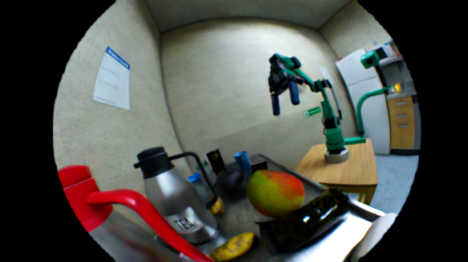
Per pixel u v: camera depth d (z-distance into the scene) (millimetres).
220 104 867
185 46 823
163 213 130
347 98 1151
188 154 207
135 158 296
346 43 796
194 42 836
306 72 1014
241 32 913
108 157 167
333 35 923
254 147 900
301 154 969
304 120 981
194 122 836
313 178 374
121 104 273
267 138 918
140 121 397
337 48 1063
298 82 265
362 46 514
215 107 861
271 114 928
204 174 215
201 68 848
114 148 204
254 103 908
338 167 341
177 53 812
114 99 230
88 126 106
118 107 255
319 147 635
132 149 296
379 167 515
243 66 903
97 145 134
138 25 271
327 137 420
